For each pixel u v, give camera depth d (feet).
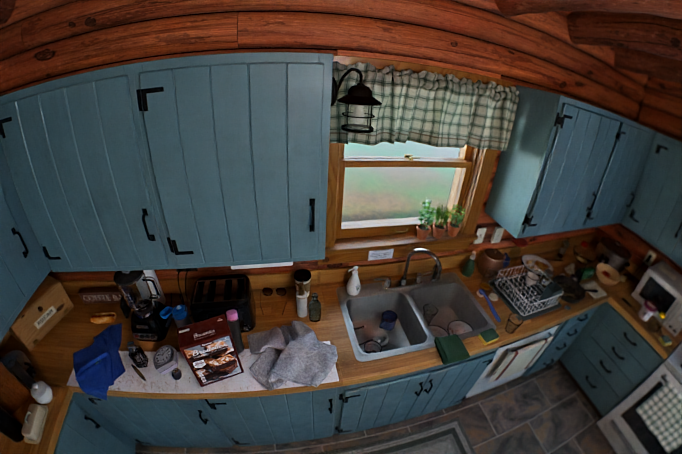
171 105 2.417
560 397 5.720
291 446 4.989
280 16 3.123
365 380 3.721
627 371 4.297
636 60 3.720
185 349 2.862
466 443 5.015
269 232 3.376
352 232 5.182
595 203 4.669
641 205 4.849
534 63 4.069
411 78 3.516
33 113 1.958
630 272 5.790
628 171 4.512
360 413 4.564
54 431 2.103
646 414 3.374
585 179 4.231
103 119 2.271
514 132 4.406
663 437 2.775
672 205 4.024
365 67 3.382
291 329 4.329
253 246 3.424
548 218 4.459
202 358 3.060
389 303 5.315
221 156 2.799
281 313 4.623
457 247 5.687
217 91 2.471
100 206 2.690
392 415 4.976
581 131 3.663
